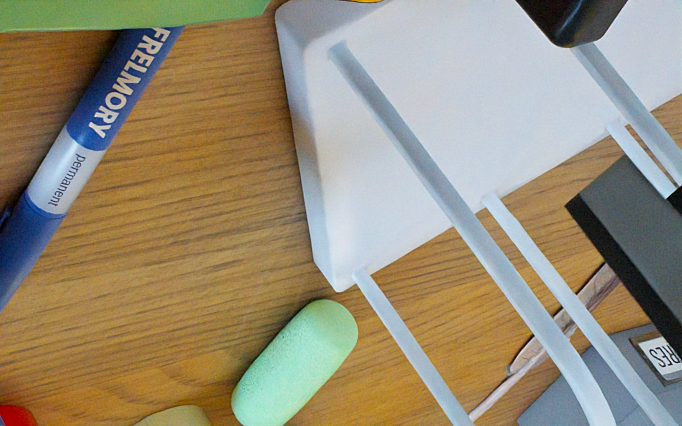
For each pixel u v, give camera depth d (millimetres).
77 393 552
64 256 466
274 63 443
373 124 468
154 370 574
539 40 485
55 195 412
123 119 399
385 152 489
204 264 524
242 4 229
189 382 602
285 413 611
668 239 113
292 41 415
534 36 481
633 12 508
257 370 608
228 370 614
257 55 435
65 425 569
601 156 652
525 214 658
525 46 483
